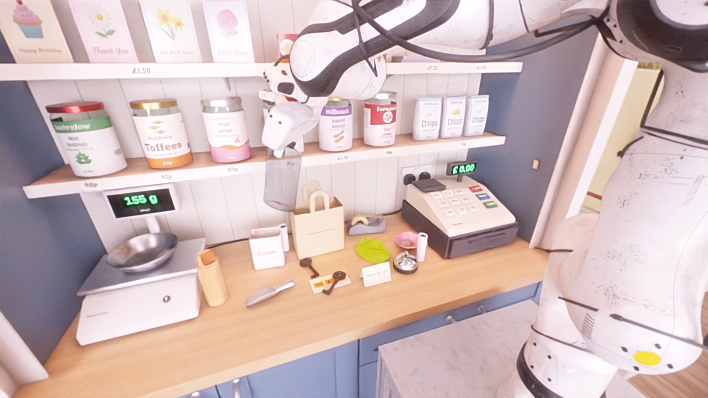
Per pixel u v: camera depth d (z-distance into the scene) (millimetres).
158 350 680
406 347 660
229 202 1034
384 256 975
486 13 323
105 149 717
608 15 295
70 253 786
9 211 619
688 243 286
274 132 539
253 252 912
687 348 273
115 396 587
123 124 832
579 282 345
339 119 872
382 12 344
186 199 979
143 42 772
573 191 915
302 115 568
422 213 1091
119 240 960
